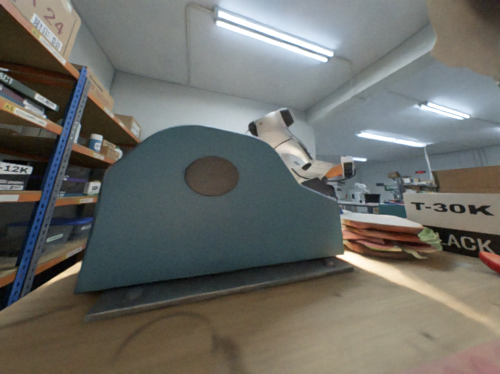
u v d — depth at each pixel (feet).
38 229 2.115
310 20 4.427
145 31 4.847
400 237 0.747
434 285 0.522
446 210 0.862
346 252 0.805
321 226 0.701
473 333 0.340
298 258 0.634
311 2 4.011
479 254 0.652
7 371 0.249
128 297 0.393
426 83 6.761
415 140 13.586
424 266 0.664
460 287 0.514
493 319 0.381
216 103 7.579
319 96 7.837
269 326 0.345
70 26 2.484
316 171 1.381
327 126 11.244
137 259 0.459
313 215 0.698
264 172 0.656
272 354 0.285
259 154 0.664
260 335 0.323
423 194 0.947
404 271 0.615
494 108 8.499
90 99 2.867
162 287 0.450
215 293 0.435
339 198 23.393
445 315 0.390
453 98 7.733
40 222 2.132
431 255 0.792
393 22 4.425
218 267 0.528
